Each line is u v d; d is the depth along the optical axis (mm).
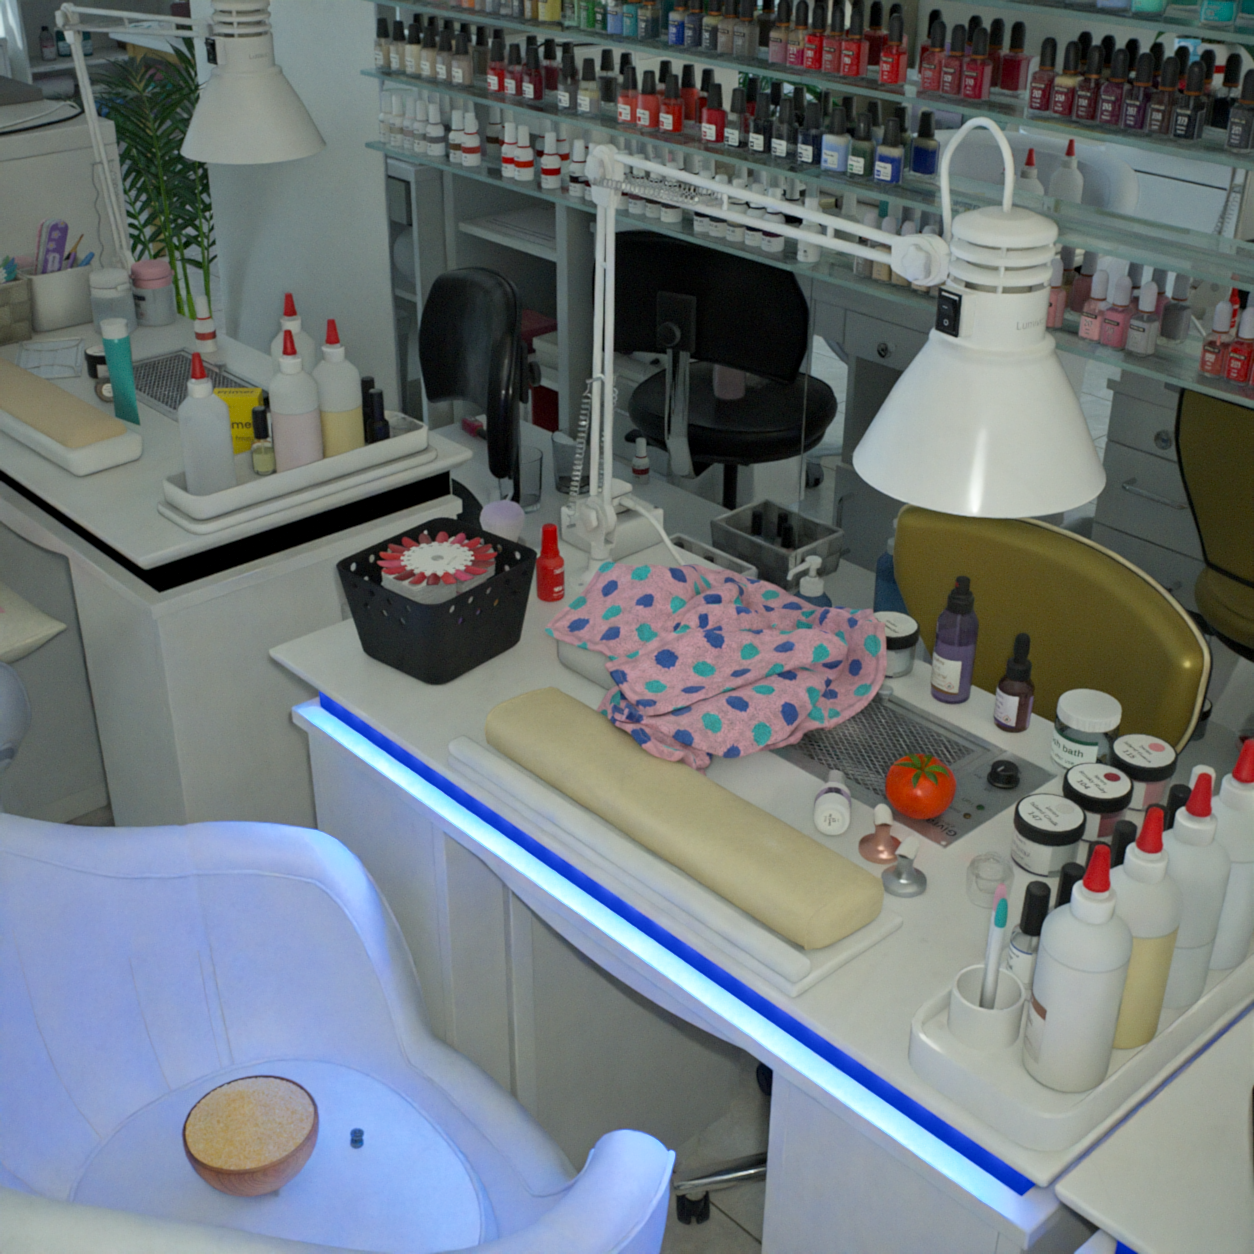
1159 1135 1060
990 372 1148
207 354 2383
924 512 1802
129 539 1837
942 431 1158
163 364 2383
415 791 1522
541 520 2742
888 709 1528
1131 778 1365
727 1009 1264
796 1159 1262
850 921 1202
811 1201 1265
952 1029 1112
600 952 1402
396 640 1551
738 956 1205
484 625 1562
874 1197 1203
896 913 1244
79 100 3687
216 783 2005
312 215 3114
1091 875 1010
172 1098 1441
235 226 3346
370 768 1564
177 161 3306
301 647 1622
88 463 1982
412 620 1515
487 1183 1414
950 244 1154
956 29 1871
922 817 1355
